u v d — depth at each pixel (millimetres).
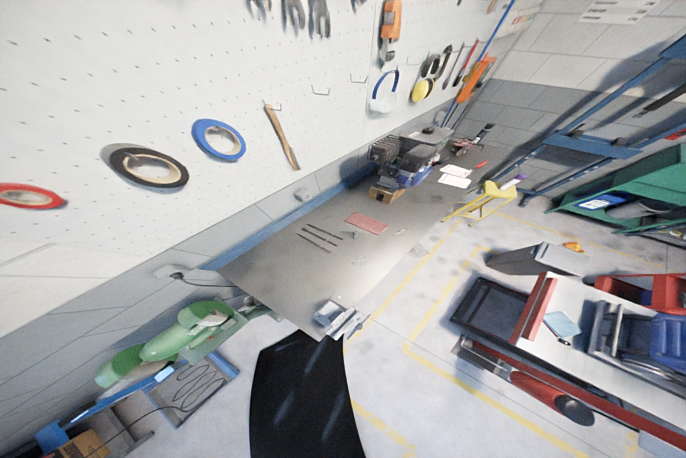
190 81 318
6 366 490
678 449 477
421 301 1520
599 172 1770
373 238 914
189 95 331
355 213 999
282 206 830
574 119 1524
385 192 952
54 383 663
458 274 1657
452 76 1003
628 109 1341
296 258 851
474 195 2268
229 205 588
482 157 1326
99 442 983
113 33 237
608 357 748
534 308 918
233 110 396
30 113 238
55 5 202
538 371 883
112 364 491
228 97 373
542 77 1402
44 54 217
